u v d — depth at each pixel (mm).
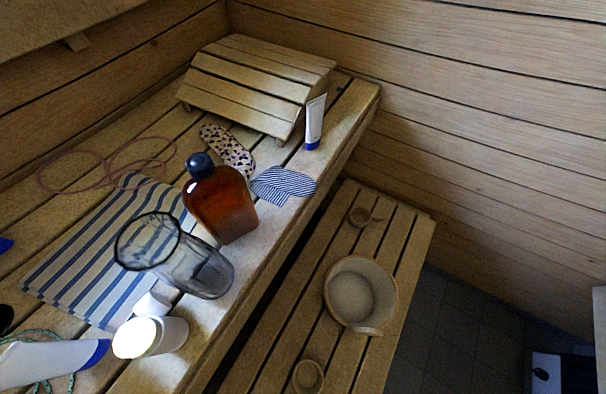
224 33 800
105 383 342
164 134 588
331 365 714
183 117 619
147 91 664
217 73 583
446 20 513
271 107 539
